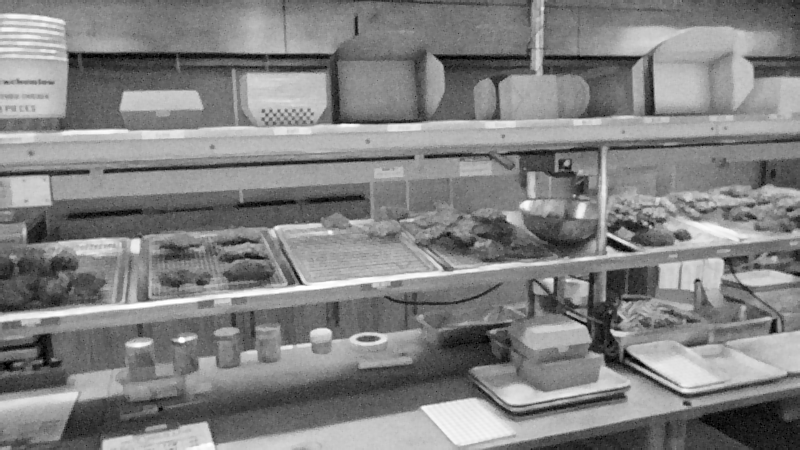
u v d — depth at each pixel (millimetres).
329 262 1613
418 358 1942
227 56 4159
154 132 1301
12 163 1233
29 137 1233
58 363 1812
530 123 1561
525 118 1607
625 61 5042
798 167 5439
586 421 1519
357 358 1942
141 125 1329
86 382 1823
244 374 1852
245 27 3337
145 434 1489
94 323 1319
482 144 1533
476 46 3746
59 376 1799
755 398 1642
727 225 1986
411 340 2100
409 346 2045
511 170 1790
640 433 2117
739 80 1822
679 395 1645
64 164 1263
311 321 3815
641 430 2137
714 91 1914
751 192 2283
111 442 1464
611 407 1588
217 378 1828
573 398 1567
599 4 3932
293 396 1696
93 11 3112
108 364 3493
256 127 1471
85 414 1621
